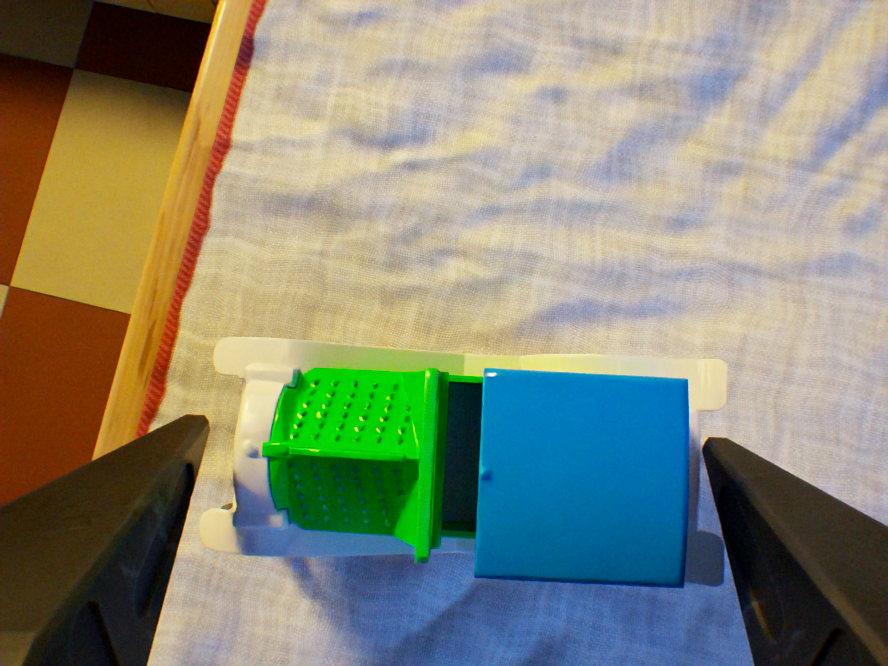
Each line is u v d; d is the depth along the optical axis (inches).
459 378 5.12
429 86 6.45
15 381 36.52
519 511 3.81
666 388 3.91
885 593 3.29
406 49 6.50
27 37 38.51
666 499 3.81
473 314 6.22
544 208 6.30
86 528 3.49
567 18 6.48
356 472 4.70
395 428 4.76
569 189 6.31
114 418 6.26
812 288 6.16
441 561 6.01
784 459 6.01
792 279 6.17
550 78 6.43
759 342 6.12
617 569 3.80
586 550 3.80
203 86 6.56
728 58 6.40
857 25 6.40
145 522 3.75
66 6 38.63
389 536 5.25
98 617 3.27
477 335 6.20
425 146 6.39
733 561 4.33
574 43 6.45
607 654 5.89
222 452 6.16
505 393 3.89
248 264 6.33
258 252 6.34
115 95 38.00
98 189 37.47
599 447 3.84
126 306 36.76
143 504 3.76
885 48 6.37
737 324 6.15
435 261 6.28
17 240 37.32
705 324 6.15
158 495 3.93
